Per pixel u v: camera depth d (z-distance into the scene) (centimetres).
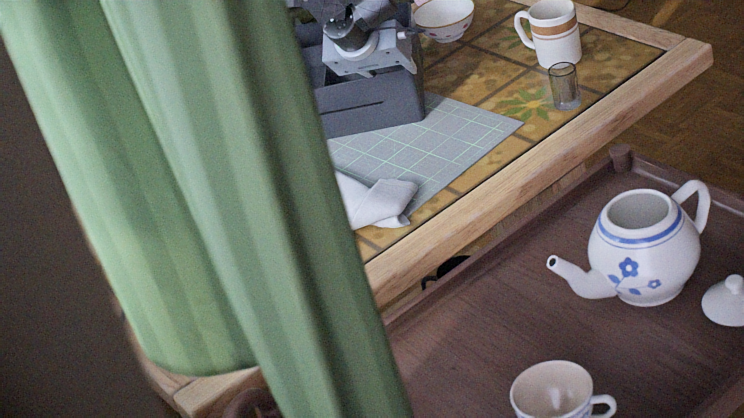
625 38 216.7
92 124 111.8
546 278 159.4
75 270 61.1
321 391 94.9
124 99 112.3
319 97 208.1
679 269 145.2
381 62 197.2
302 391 96.4
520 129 200.4
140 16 86.5
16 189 58.2
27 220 58.9
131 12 87.2
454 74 220.8
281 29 92.6
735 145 292.0
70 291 61.2
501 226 244.0
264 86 92.2
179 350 125.3
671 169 168.9
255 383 166.3
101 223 118.0
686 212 163.5
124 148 113.7
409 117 209.1
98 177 114.5
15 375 60.4
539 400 138.4
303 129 95.2
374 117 209.4
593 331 148.7
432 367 150.4
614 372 141.8
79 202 118.3
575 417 130.7
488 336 152.7
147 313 123.5
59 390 62.1
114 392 64.1
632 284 145.8
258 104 80.4
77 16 107.8
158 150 115.2
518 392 136.7
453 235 181.8
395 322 157.0
